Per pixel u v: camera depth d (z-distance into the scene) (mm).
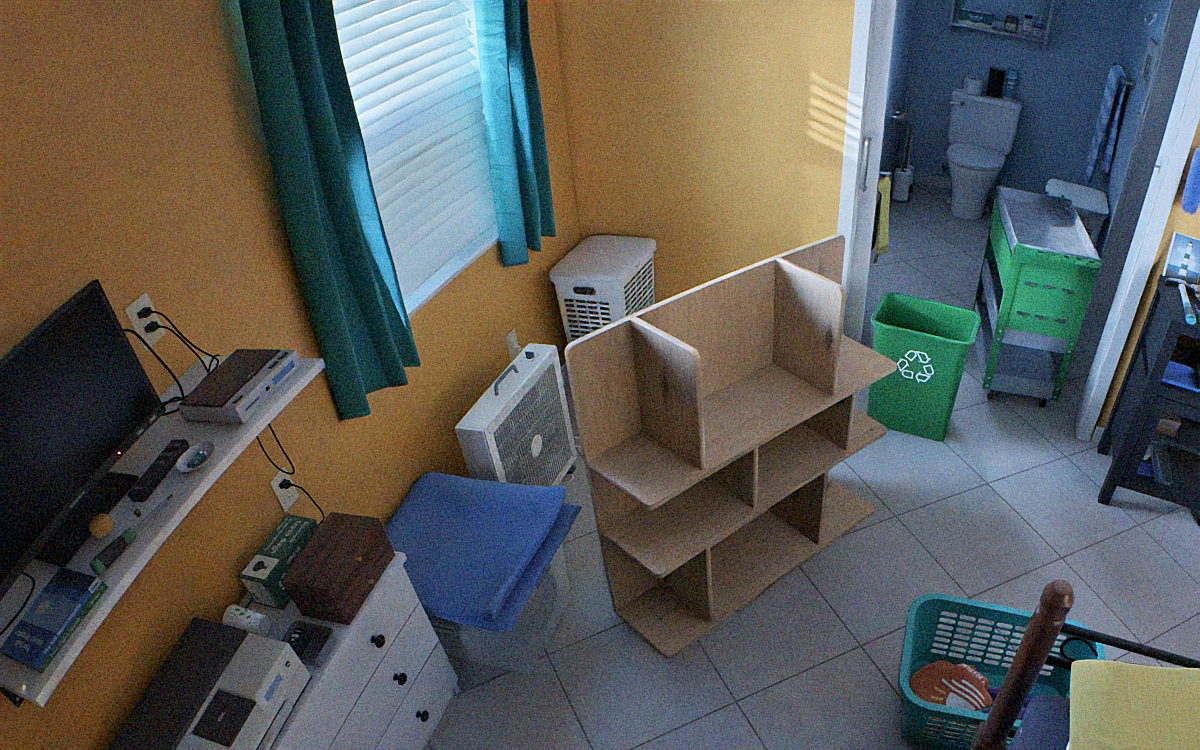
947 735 2298
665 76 2290
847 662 2483
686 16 2076
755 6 2007
